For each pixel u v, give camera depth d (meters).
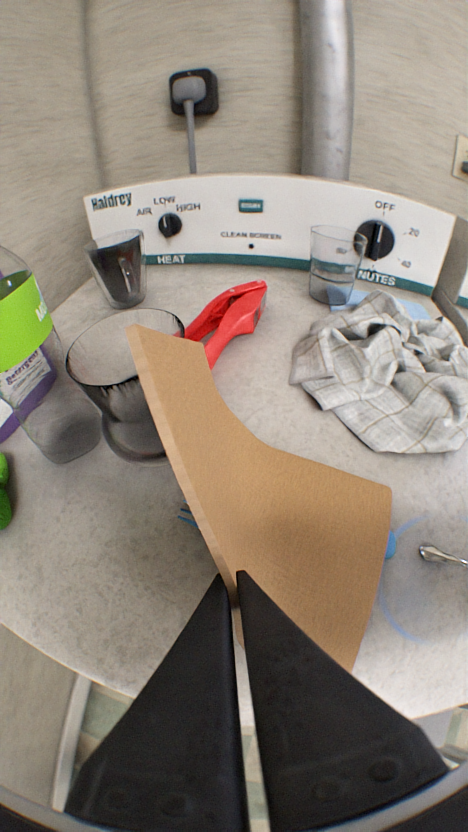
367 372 0.248
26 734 0.268
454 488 0.187
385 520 0.170
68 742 0.394
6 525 0.176
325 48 0.172
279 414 0.247
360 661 0.118
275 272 0.448
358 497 0.186
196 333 0.303
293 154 0.434
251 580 0.089
